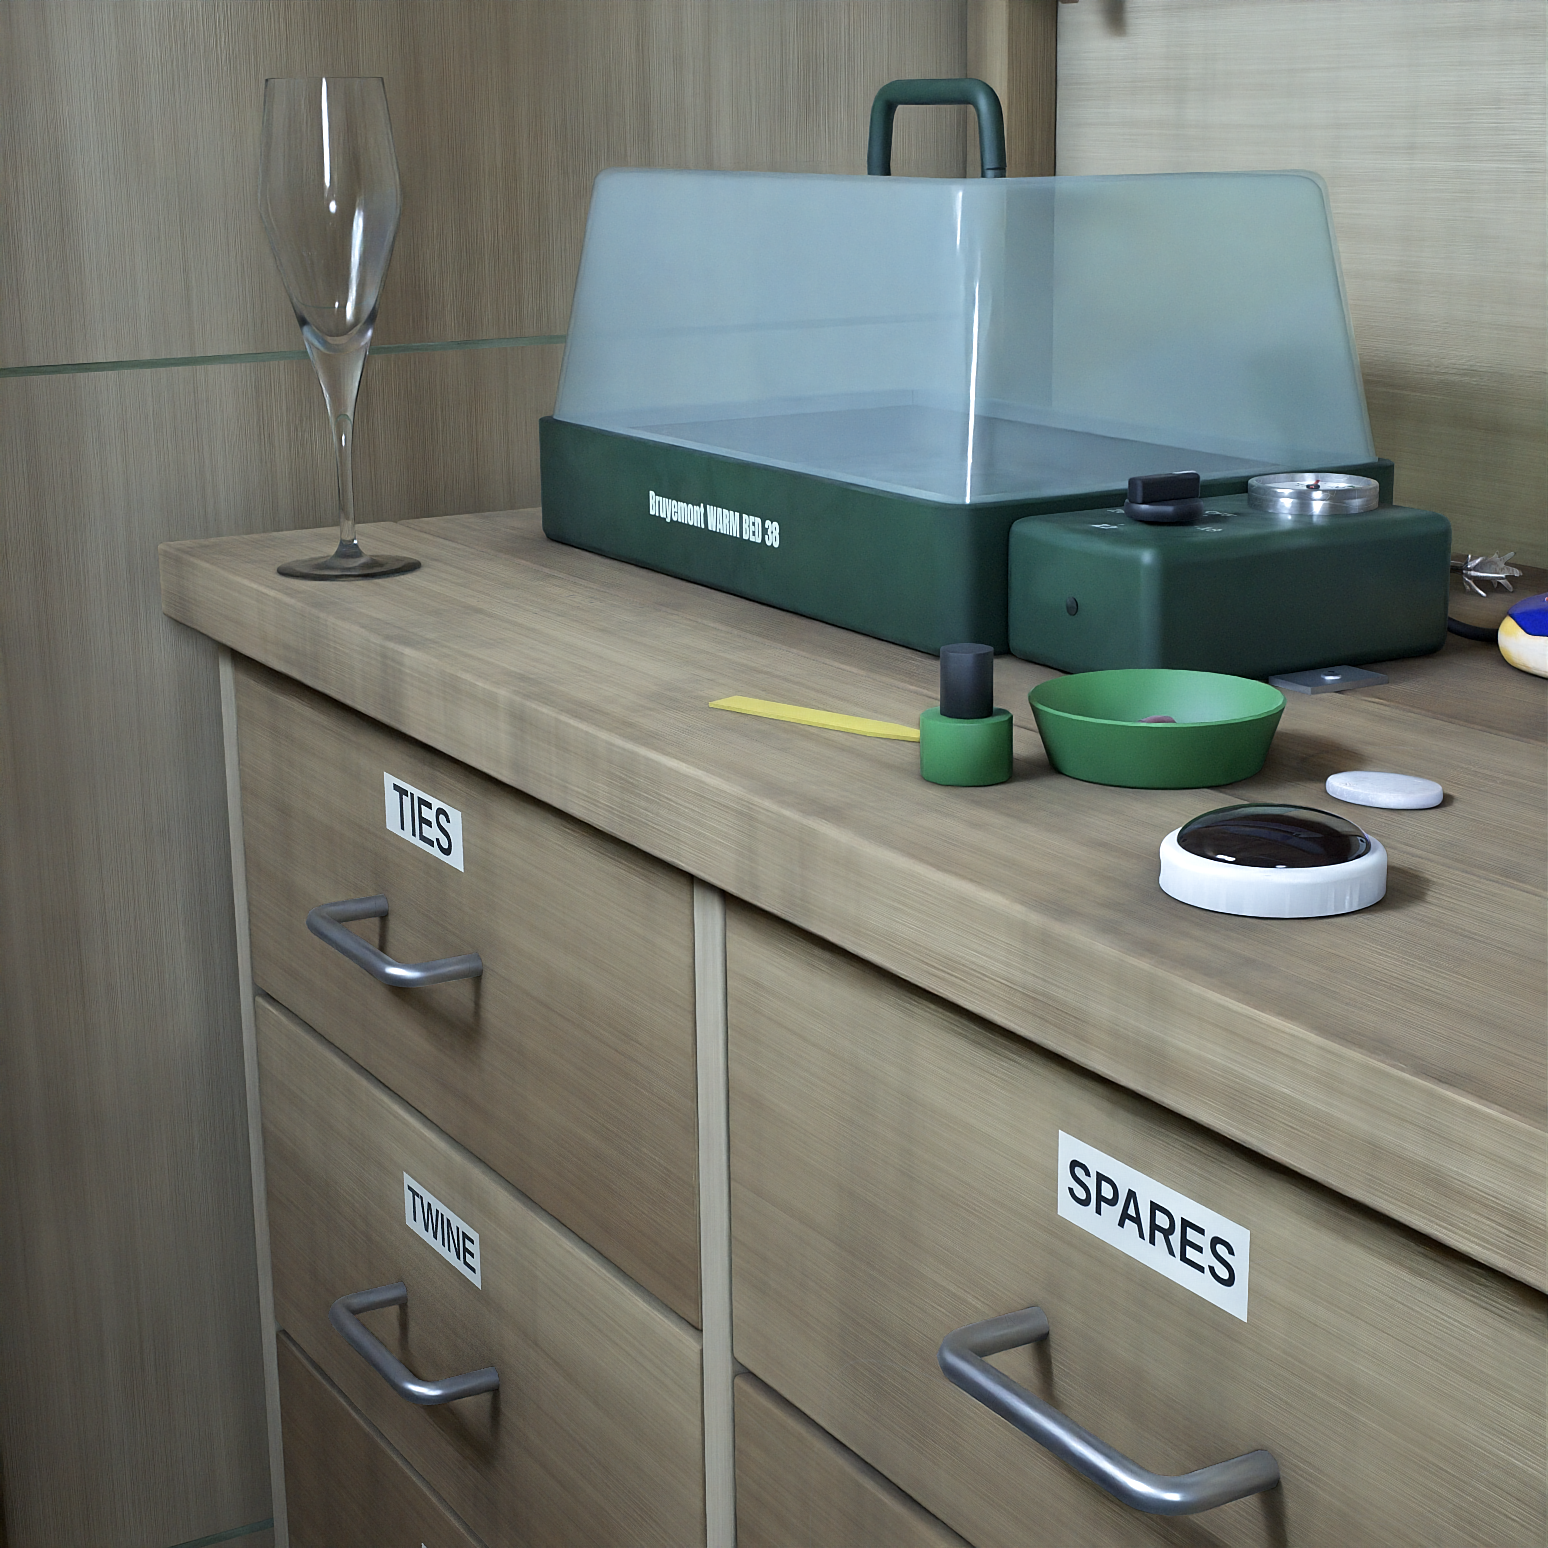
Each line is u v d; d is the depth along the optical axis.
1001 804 0.893
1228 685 0.966
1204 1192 0.770
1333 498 1.101
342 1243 1.427
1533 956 0.730
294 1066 1.456
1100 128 1.646
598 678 1.094
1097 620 1.062
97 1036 1.530
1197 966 0.725
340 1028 1.384
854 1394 0.965
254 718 1.436
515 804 1.154
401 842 1.275
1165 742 0.898
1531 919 0.763
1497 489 1.401
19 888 1.489
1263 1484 0.755
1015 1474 0.878
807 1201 0.976
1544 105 1.339
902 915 0.835
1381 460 1.224
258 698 1.426
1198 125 1.567
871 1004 0.918
